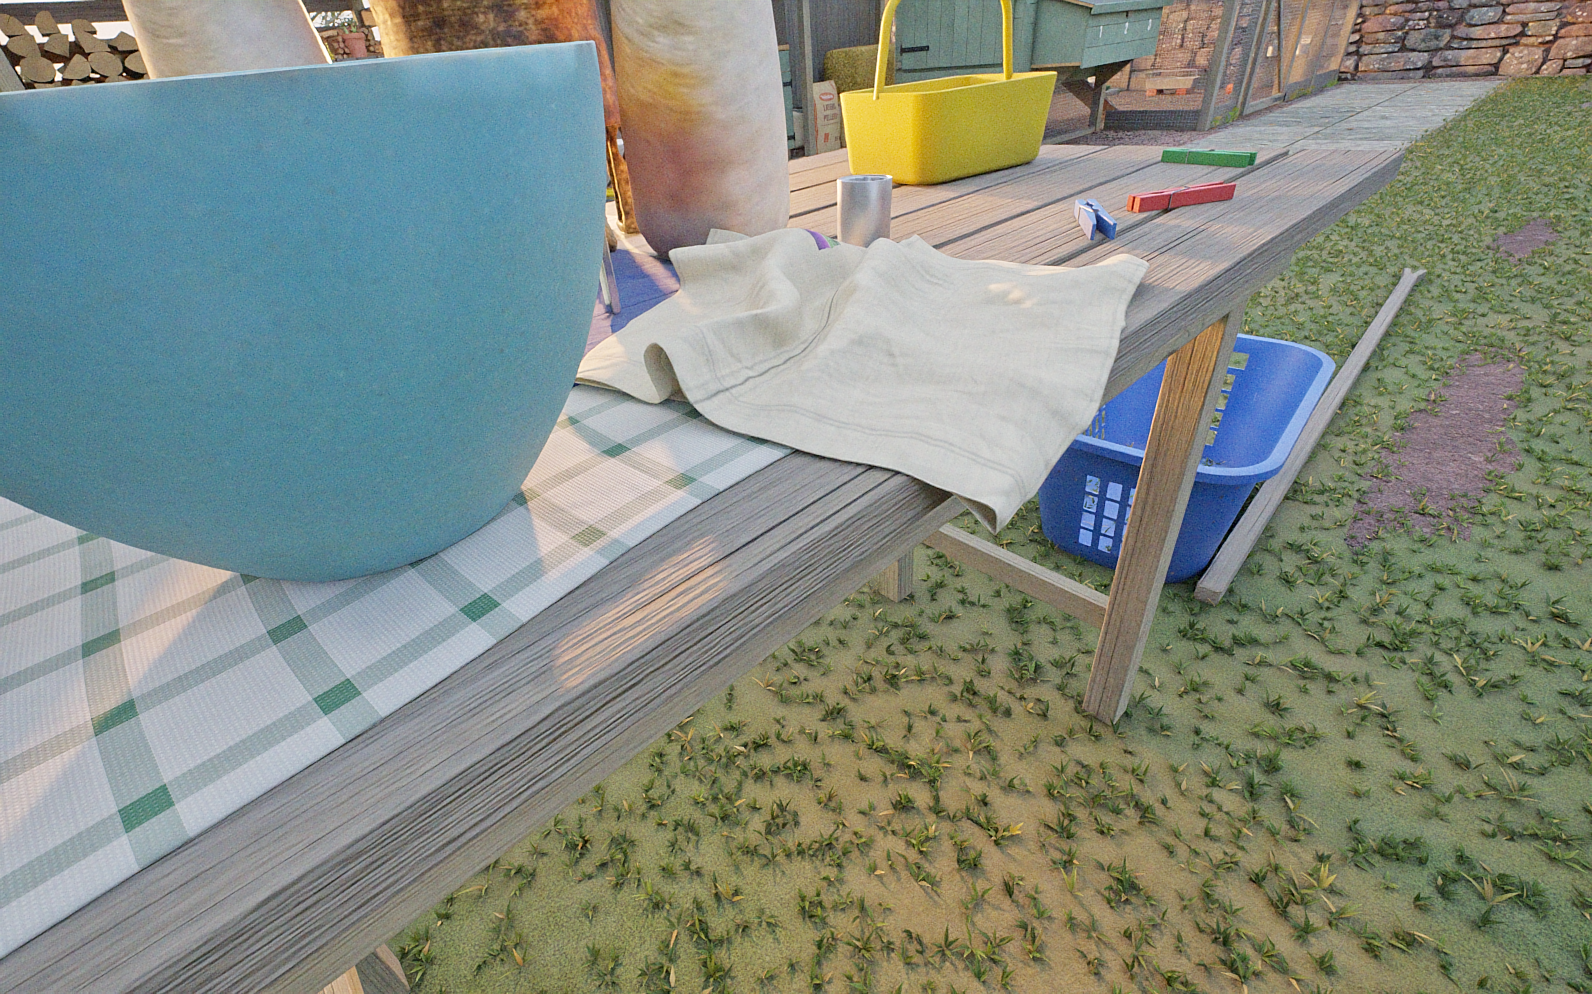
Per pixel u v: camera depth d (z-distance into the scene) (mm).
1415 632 1033
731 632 180
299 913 124
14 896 121
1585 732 874
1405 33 6804
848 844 839
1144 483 756
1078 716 962
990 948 722
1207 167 569
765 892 800
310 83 102
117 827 131
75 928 117
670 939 766
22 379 107
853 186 418
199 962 115
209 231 103
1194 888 762
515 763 146
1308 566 1172
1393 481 1349
